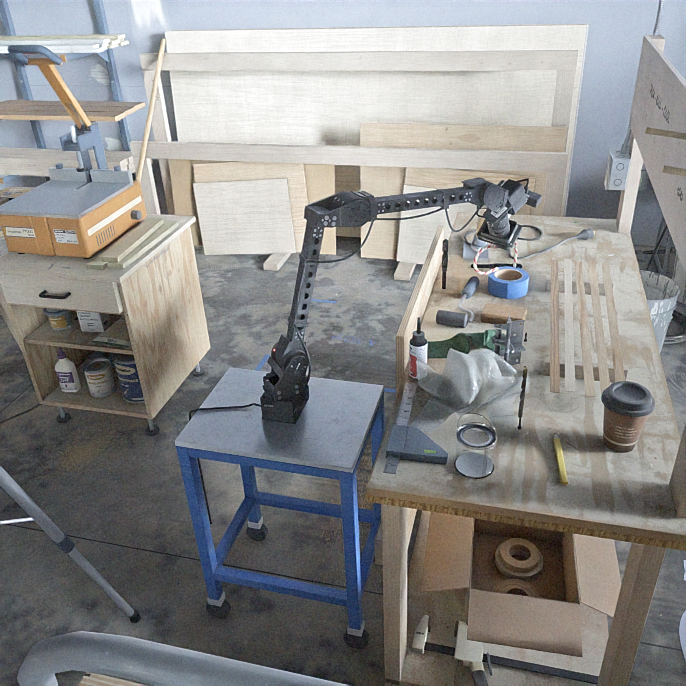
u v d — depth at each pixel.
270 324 3.540
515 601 1.639
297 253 4.315
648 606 1.320
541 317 1.823
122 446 2.732
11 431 2.849
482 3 3.750
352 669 1.863
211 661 0.578
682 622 1.942
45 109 4.415
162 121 4.102
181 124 4.381
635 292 1.923
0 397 3.069
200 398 2.995
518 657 1.688
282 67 3.756
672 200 1.423
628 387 1.330
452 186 3.786
